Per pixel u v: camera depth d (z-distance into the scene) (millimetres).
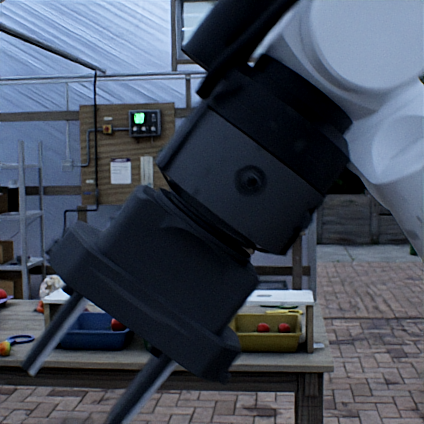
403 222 401
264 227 366
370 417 3672
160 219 376
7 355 2005
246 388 1946
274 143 355
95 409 3855
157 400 3995
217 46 373
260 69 377
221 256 376
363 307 6280
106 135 5621
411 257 9146
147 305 380
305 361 1915
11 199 5352
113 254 378
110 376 1983
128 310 380
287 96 357
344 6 329
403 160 409
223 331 395
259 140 355
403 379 4281
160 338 383
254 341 1998
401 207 394
